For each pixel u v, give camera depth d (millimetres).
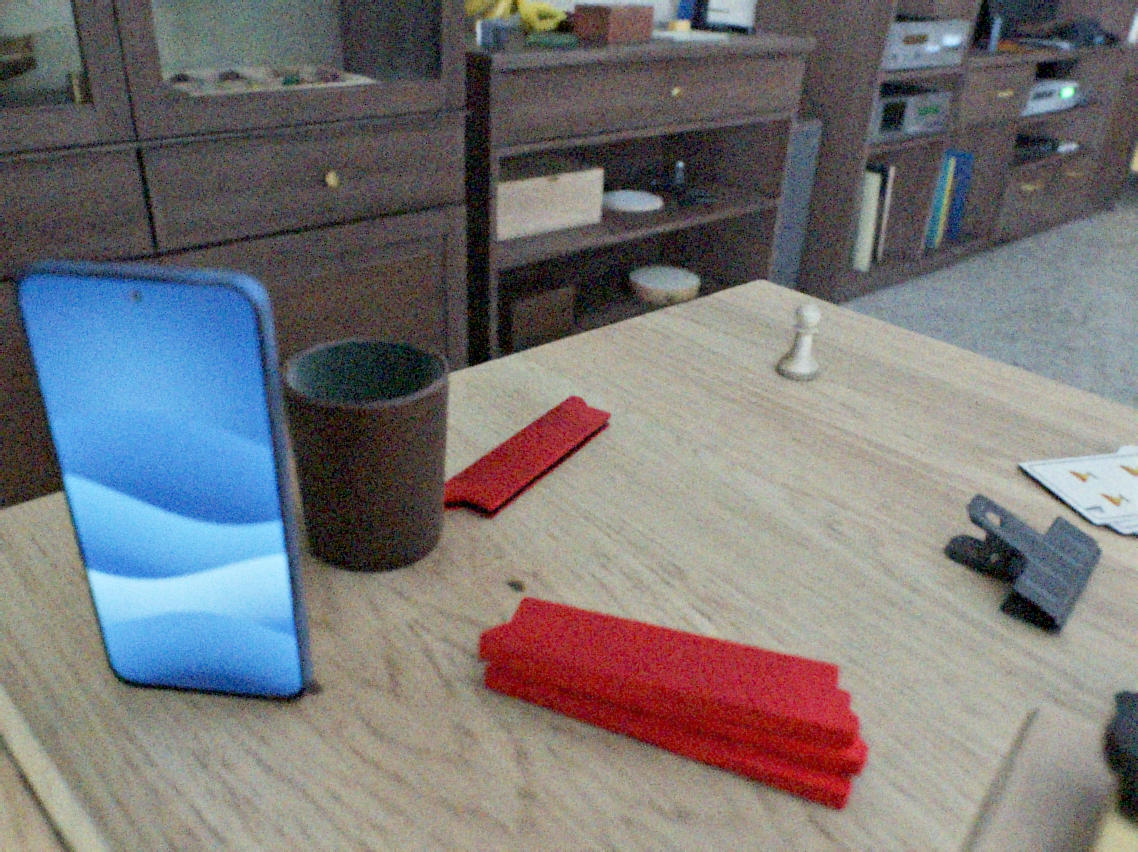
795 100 2366
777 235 2544
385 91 1603
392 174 1674
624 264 2799
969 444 543
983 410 585
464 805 304
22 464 1436
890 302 2987
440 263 1833
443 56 1652
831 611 401
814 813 307
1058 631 396
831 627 392
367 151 1622
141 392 281
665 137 2706
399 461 384
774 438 539
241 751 319
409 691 348
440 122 1702
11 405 1392
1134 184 4748
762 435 541
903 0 2898
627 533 447
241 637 326
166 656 333
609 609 396
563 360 623
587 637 343
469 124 1813
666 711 328
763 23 2762
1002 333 2788
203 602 319
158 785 305
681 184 2578
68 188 1327
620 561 426
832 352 657
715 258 2713
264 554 307
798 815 306
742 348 656
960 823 306
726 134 2555
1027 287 3187
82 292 267
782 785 314
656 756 326
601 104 1928
